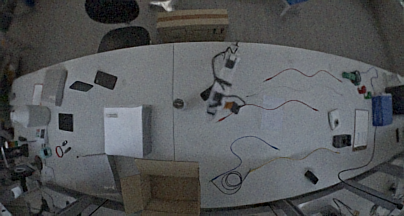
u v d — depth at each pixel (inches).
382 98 24.46
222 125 28.82
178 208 24.94
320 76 29.20
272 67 29.21
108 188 26.29
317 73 29.22
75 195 30.10
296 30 62.73
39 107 25.27
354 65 29.38
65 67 29.21
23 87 29.07
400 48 47.46
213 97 18.82
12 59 51.07
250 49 29.32
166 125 28.80
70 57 62.19
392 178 28.07
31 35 63.10
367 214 27.70
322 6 63.56
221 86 18.66
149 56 29.24
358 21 63.68
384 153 28.51
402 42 43.34
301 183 28.41
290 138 28.75
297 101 28.99
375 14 63.75
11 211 55.47
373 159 28.48
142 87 29.03
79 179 28.31
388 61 62.96
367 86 29.21
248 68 29.18
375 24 64.05
